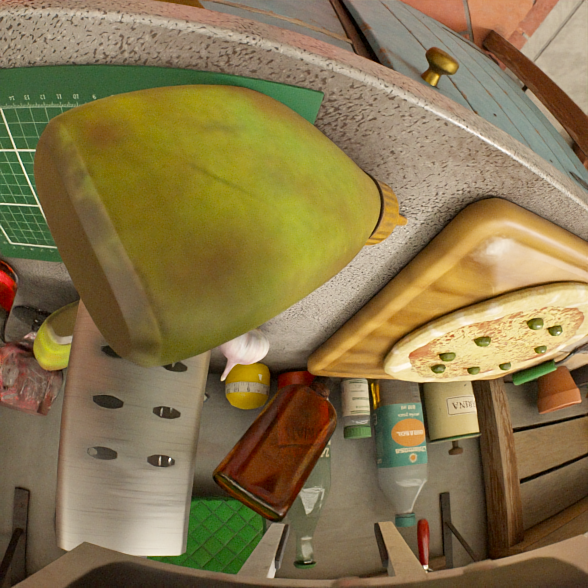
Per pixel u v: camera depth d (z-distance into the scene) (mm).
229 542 386
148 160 72
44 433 407
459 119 151
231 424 521
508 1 610
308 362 453
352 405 519
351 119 154
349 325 350
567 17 597
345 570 448
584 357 628
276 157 103
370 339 350
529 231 191
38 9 90
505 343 341
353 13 342
